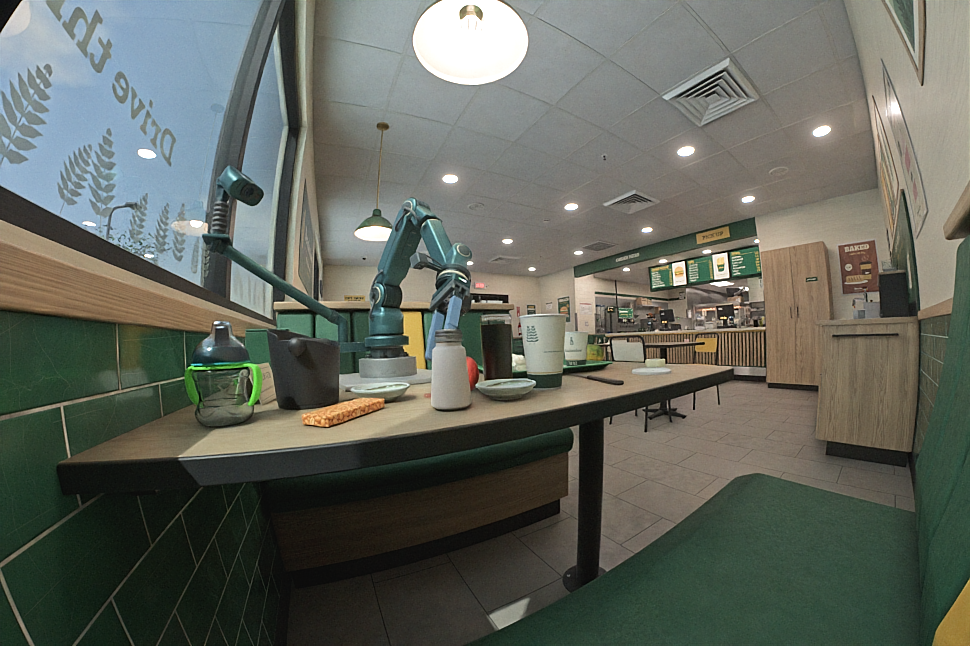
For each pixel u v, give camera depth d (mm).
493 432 355
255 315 1083
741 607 305
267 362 589
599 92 2011
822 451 1597
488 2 660
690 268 7101
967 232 274
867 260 2889
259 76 750
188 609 269
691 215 4432
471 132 2530
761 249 4201
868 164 2237
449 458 1064
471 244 5985
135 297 261
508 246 6221
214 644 295
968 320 251
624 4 1236
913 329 1108
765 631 258
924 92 420
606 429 2743
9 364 102
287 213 1747
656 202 3960
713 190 3517
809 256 3239
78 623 109
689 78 1745
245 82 716
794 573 335
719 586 352
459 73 869
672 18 1279
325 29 1275
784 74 1494
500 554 1108
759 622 274
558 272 8740
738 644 253
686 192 3657
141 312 274
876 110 1206
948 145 386
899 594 226
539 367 553
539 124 2444
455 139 2620
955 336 291
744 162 2760
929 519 227
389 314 752
